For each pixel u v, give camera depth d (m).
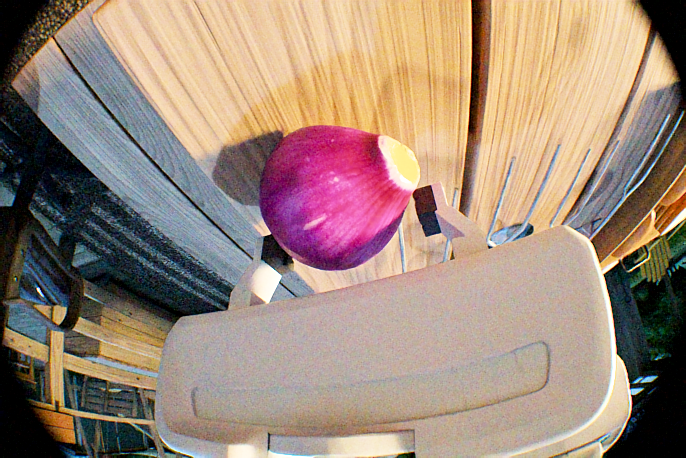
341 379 0.103
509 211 0.270
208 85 0.123
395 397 0.094
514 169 0.216
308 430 0.095
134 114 0.446
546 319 0.084
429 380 0.093
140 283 1.907
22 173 0.793
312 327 0.120
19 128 0.738
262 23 0.106
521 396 0.074
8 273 0.419
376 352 0.104
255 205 0.198
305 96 0.139
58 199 1.002
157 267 1.763
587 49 0.127
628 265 4.082
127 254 1.588
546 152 0.204
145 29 0.093
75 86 0.361
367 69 0.132
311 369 0.109
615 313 4.825
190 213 0.692
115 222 1.338
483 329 0.093
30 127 0.762
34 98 0.337
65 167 0.882
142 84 0.113
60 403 0.886
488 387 0.083
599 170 0.242
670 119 0.187
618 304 4.888
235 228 0.773
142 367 1.748
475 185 0.224
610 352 0.066
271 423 0.103
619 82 0.148
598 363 0.066
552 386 0.071
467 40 0.124
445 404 0.085
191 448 0.094
